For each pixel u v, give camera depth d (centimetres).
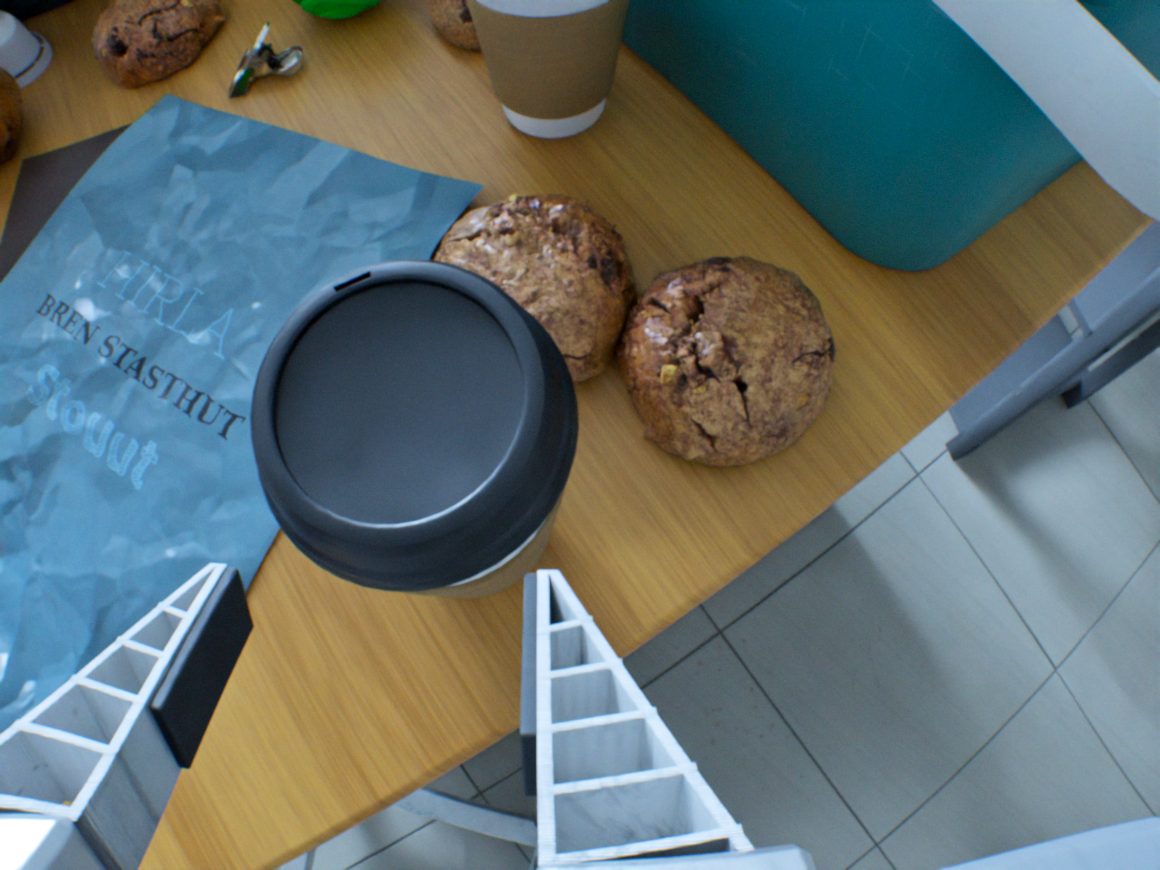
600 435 23.7
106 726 7.5
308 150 27.8
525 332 12.9
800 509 23.0
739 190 27.4
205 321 24.9
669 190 27.3
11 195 27.7
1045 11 11.7
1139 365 127.4
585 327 22.2
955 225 22.8
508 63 23.5
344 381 12.7
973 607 110.0
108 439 22.9
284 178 27.3
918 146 19.7
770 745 102.6
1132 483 118.0
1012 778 99.5
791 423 22.3
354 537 11.7
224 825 18.8
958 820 97.3
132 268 25.4
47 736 6.3
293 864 82.0
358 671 20.9
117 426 23.1
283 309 25.0
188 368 24.2
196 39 29.8
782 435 22.2
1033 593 110.7
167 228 26.3
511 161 27.7
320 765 19.8
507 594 21.9
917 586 111.3
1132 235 27.9
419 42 30.5
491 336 13.1
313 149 27.8
